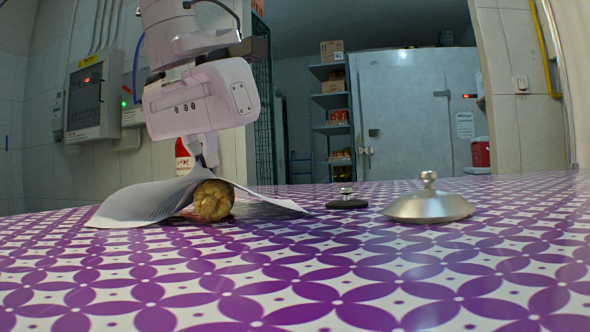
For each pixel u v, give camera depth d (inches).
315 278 6.62
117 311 4.71
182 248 9.56
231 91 12.94
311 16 165.55
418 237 9.37
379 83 141.14
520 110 46.70
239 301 5.50
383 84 140.67
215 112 13.88
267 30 79.91
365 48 219.45
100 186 70.64
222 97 13.23
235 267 7.62
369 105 142.48
